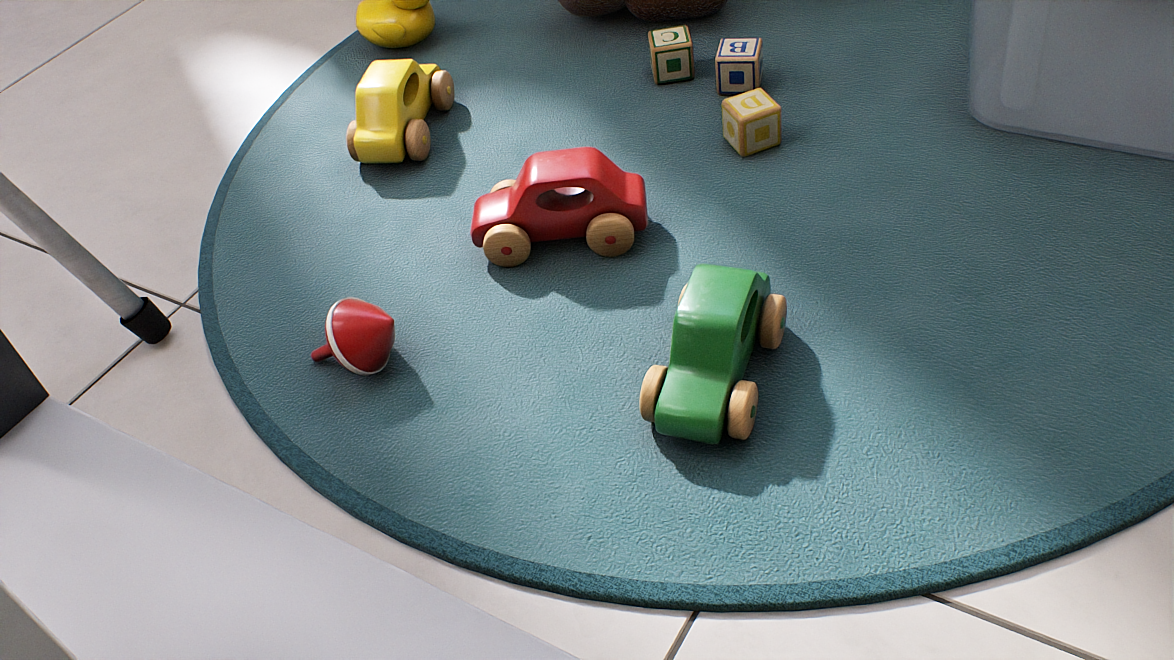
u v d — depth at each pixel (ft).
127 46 3.579
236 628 0.955
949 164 2.391
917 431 1.867
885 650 1.604
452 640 0.911
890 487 1.792
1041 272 2.100
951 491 1.767
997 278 2.107
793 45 2.865
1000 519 1.714
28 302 2.606
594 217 2.308
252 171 2.843
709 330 1.868
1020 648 1.573
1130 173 2.270
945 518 1.732
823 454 1.864
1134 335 1.946
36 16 3.890
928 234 2.233
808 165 2.471
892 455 1.839
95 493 1.104
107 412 2.270
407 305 2.338
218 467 2.101
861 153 2.472
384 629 0.929
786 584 1.690
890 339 2.035
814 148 2.515
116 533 1.059
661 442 1.942
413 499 1.939
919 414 1.894
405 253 2.475
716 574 1.725
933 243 2.211
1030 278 2.093
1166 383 1.856
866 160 2.450
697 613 1.704
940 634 1.609
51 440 1.173
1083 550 1.671
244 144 2.950
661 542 1.786
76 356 2.424
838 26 2.899
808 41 2.867
